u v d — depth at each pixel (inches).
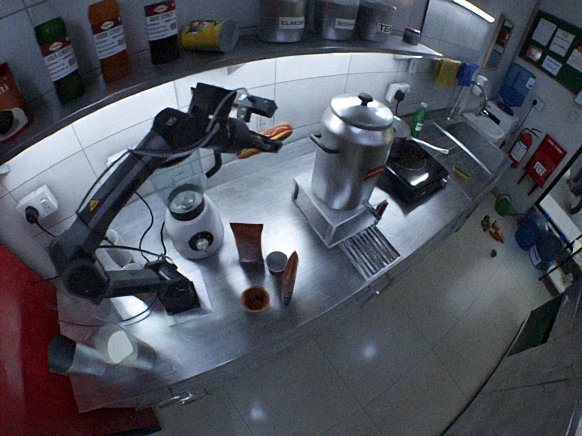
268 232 32.17
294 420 43.35
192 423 40.64
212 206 27.50
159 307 25.23
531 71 51.89
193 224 25.43
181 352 22.55
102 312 23.65
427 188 36.38
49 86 14.04
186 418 41.18
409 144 41.73
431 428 39.74
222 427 41.04
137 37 16.48
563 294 40.56
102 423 21.65
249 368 39.92
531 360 32.44
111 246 16.19
